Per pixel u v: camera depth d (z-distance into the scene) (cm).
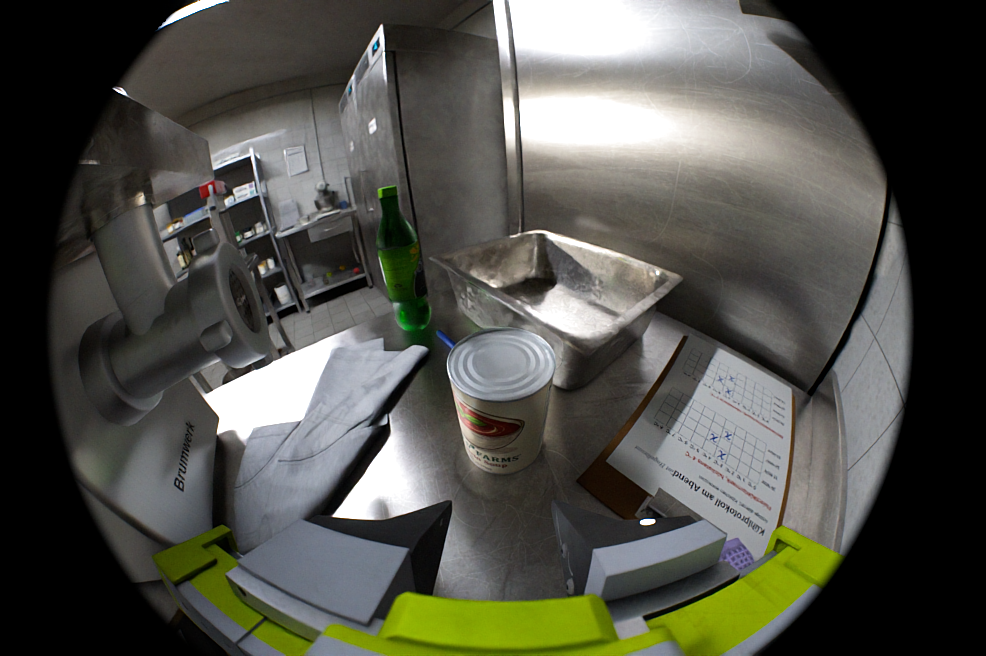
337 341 42.3
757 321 27.9
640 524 5.8
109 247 5.2
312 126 202.3
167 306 10.1
